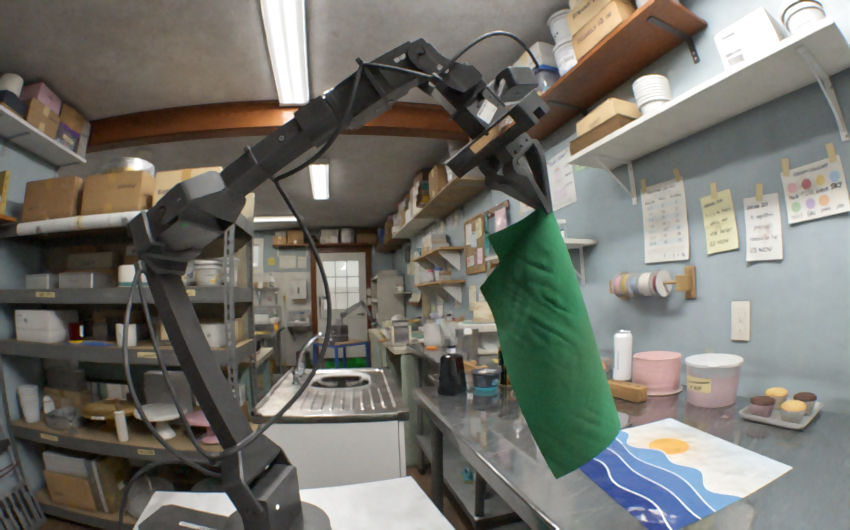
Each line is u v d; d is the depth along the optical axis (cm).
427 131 226.9
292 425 108.7
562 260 37.7
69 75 124.4
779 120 61.7
